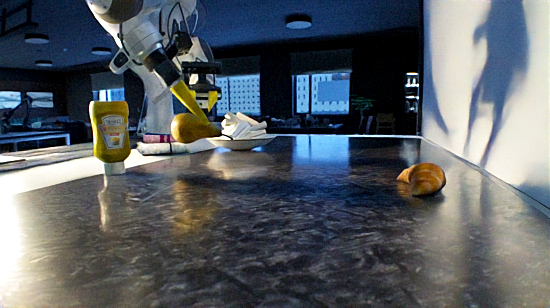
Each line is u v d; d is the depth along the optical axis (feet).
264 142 2.793
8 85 28.169
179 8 3.050
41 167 2.099
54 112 34.058
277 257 0.721
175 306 0.530
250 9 16.651
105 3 1.397
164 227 0.924
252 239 0.828
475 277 0.582
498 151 1.520
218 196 1.272
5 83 27.806
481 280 0.568
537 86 1.084
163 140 2.818
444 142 2.849
